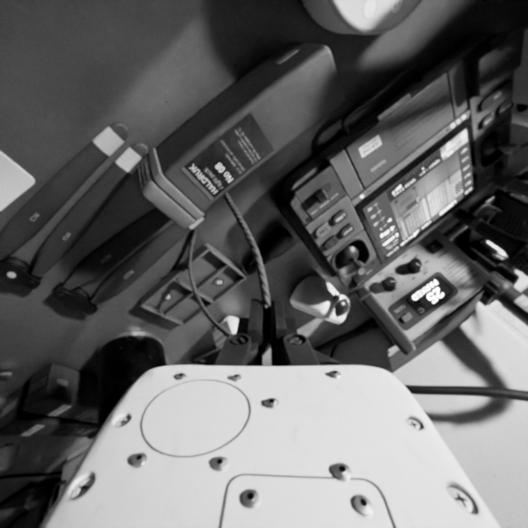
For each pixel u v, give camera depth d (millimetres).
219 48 184
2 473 421
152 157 198
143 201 246
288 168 280
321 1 160
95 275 267
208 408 70
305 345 118
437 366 524
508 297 435
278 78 165
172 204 191
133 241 262
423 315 411
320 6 165
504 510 374
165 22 162
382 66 236
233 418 66
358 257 335
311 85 172
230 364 106
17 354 307
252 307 153
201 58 185
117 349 334
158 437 60
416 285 439
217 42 181
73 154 194
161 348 381
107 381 305
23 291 254
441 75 224
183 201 193
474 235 551
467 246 535
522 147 411
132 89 182
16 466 527
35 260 238
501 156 294
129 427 64
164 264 304
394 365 502
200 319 395
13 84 153
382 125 239
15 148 175
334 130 268
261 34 187
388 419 64
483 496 390
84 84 168
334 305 392
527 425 409
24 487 619
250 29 182
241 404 72
